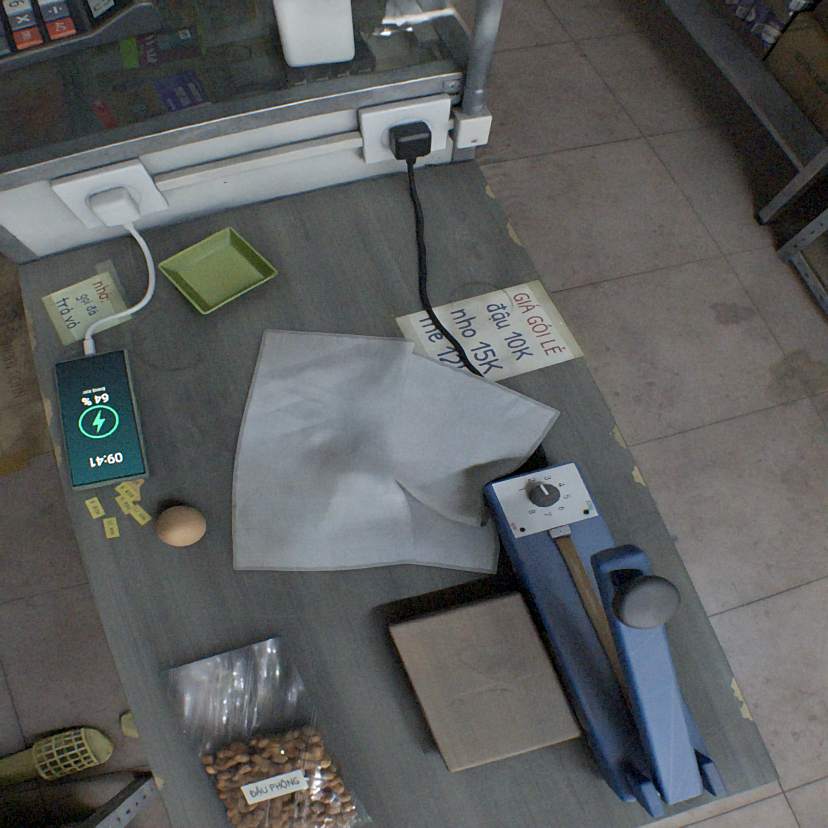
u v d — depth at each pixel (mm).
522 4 1789
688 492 1363
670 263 1525
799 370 1449
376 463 577
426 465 606
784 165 1624
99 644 1256
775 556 1324
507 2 1791
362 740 535
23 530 1321
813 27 1279
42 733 1199
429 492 586
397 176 703
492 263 671
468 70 546
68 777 1175
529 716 505
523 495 547
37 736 1197
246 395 626
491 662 518
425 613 558
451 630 525
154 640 558
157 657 553
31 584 1288
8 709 1211
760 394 1430
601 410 626
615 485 604
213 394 626
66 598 1281
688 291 1504
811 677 1249
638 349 1458
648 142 1635
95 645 1255
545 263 1519
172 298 656
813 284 1463
